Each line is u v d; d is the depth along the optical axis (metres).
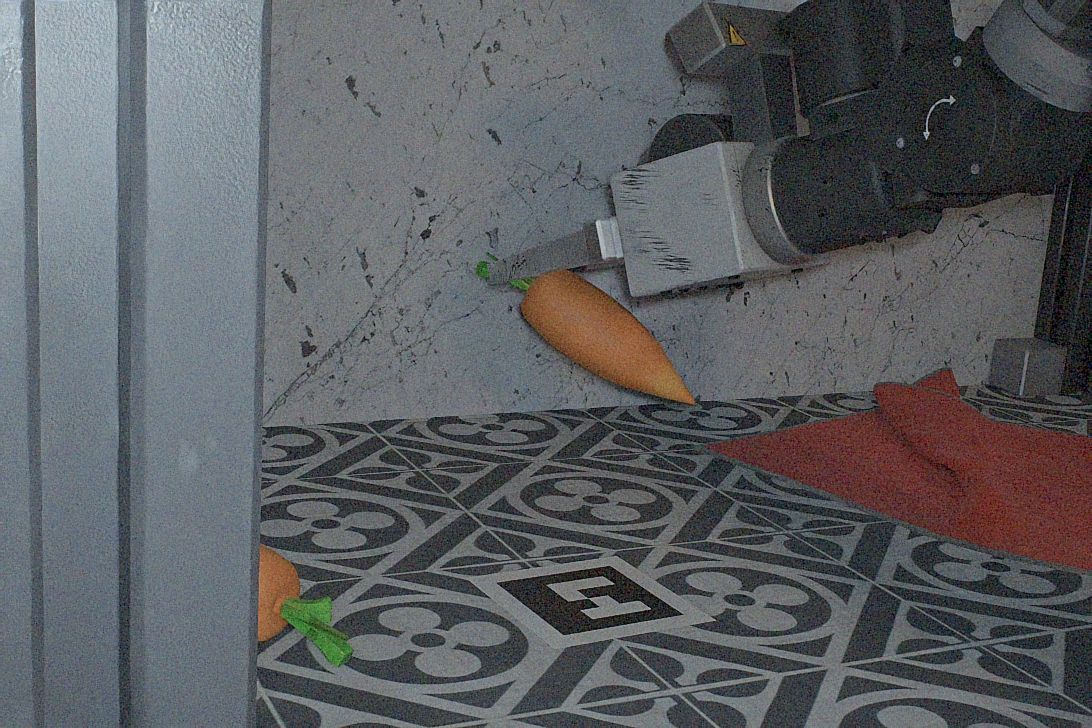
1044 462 0.897
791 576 0.686
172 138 0.157
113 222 0.166
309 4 0.816
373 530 0.708
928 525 0.765
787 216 0.674
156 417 0.164
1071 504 0.817
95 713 0.179
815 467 0.853
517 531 0.720
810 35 0.661
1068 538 0.760
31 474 0.160
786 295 1.004
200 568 0.171
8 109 0.150
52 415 0.168
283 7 0.811
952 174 0.588
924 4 0.637
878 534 0.752
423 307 0.891
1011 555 0.728
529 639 0.597
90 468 0.171
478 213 0.891
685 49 0.680
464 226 0.889
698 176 0.688
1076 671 0.602
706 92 0.939
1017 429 0.970
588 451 0.862
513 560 0.682
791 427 0.937
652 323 0.963
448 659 0.573
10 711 0.165
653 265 0.711
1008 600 0.675
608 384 0.960
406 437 0.865
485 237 0.897
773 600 0.655
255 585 0.175
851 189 0.649
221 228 0.162
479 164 0.884
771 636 0.616
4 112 0.150
